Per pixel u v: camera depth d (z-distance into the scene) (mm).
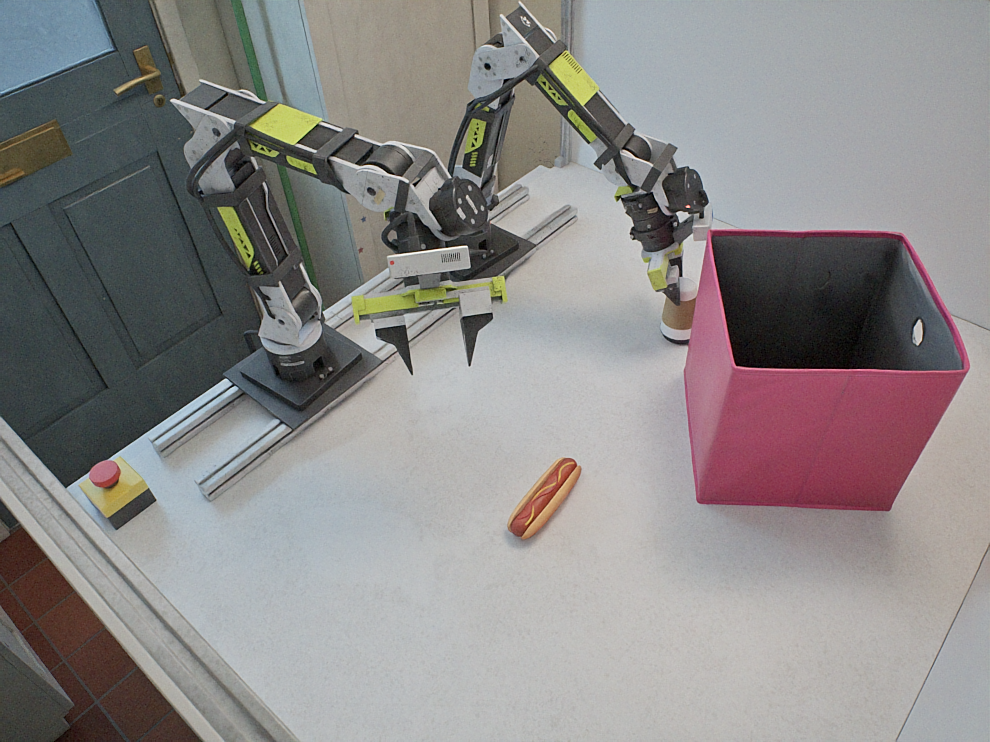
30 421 2015
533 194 1646
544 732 875
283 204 2273
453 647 950
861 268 1097
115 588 349
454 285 930
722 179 1495
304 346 1168
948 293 1320
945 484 1090
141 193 1974
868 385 886
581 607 982
